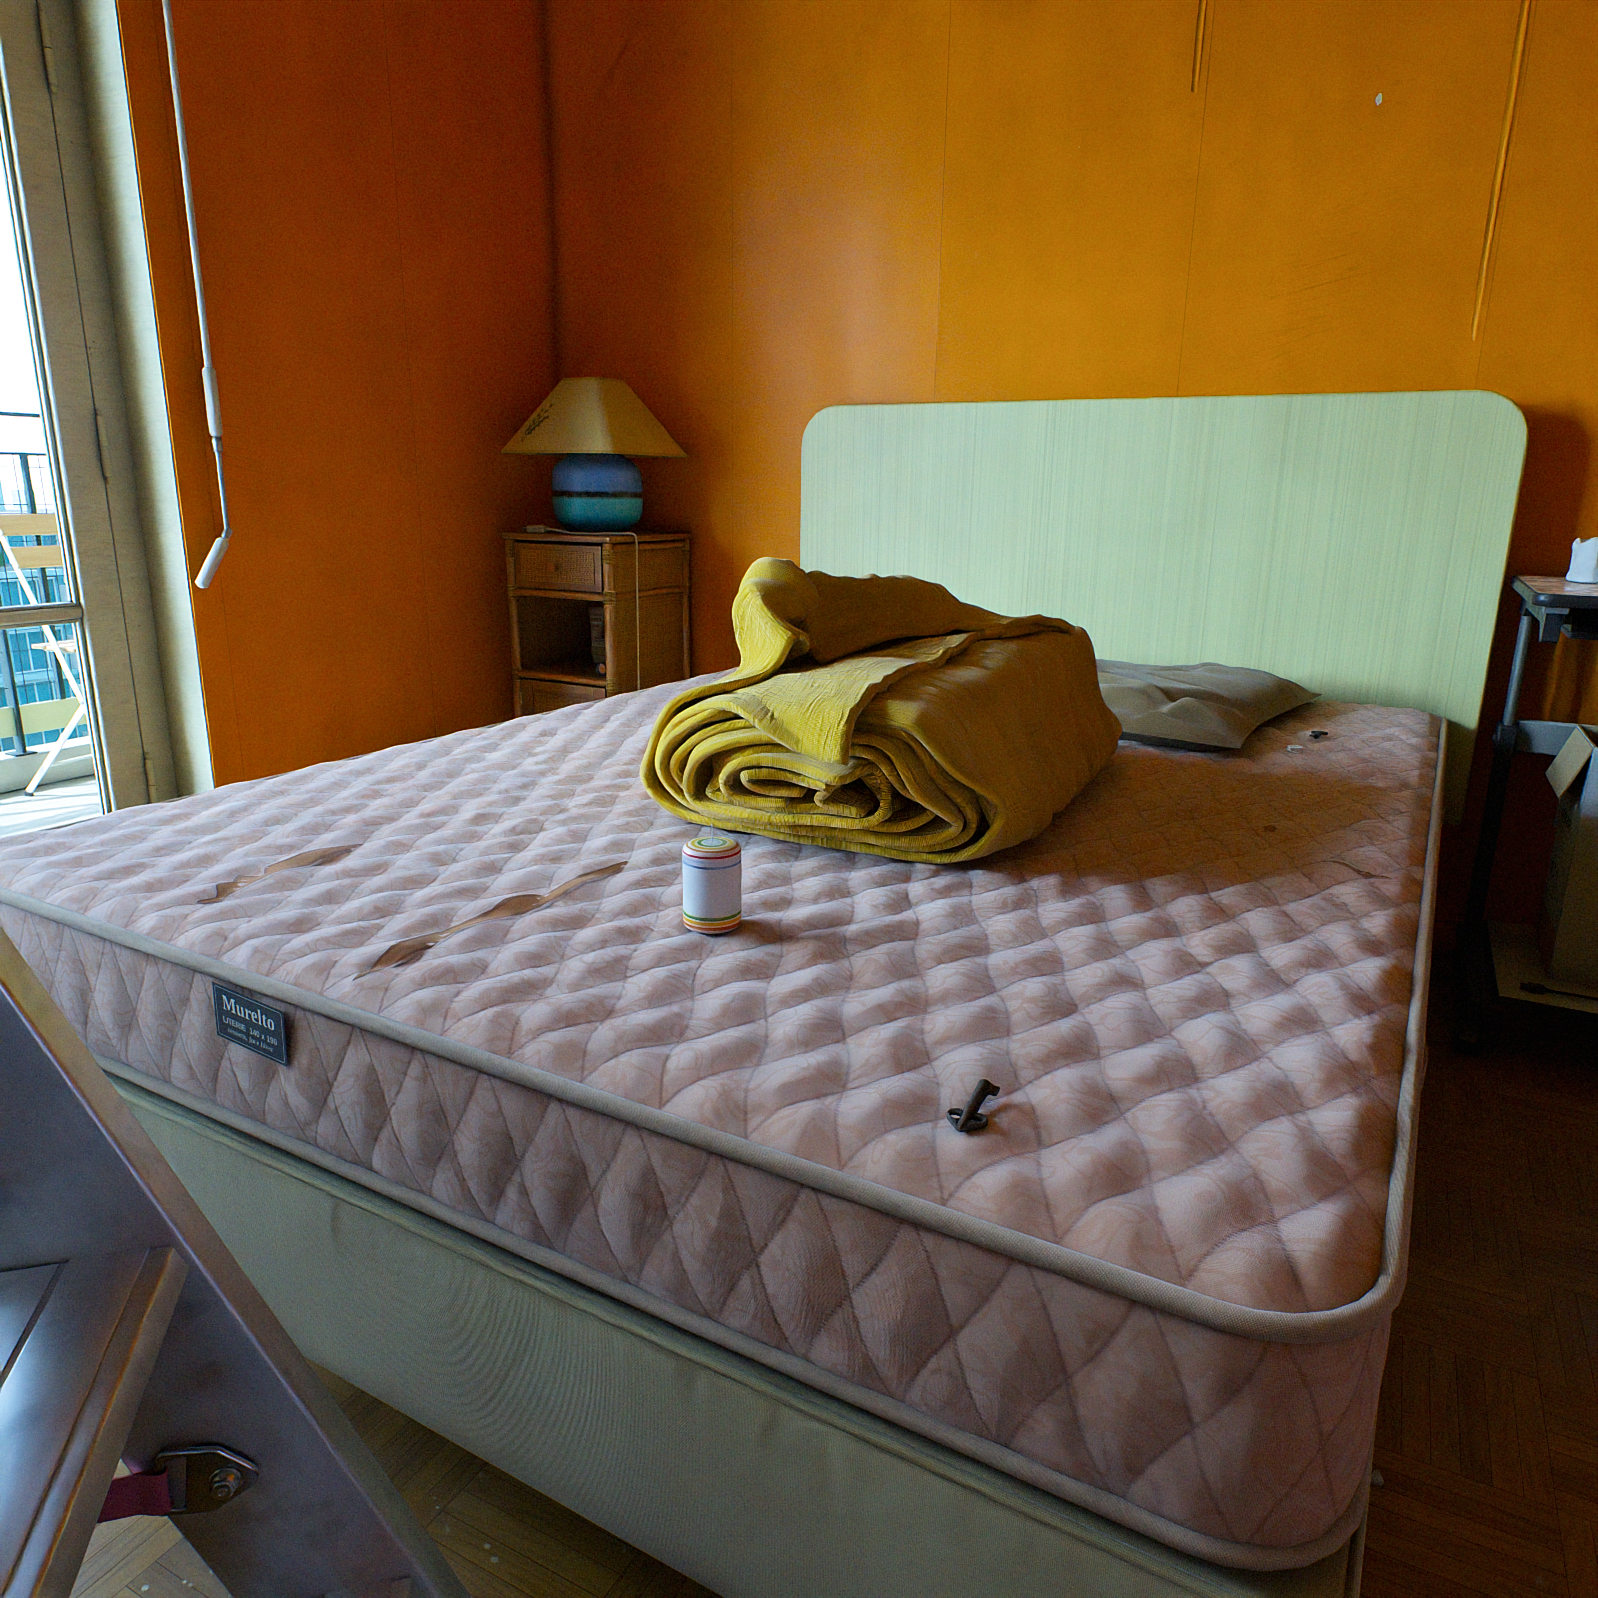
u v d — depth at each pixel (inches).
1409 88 79.59
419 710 107.41
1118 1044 31.92
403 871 45.37
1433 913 43.60
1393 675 84.62
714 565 114.55
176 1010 38.90
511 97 107.33
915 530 100.84
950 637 52.67
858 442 101.65
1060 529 94.45
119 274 81.16
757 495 110.52
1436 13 77.96
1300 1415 22.26
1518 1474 42.75
